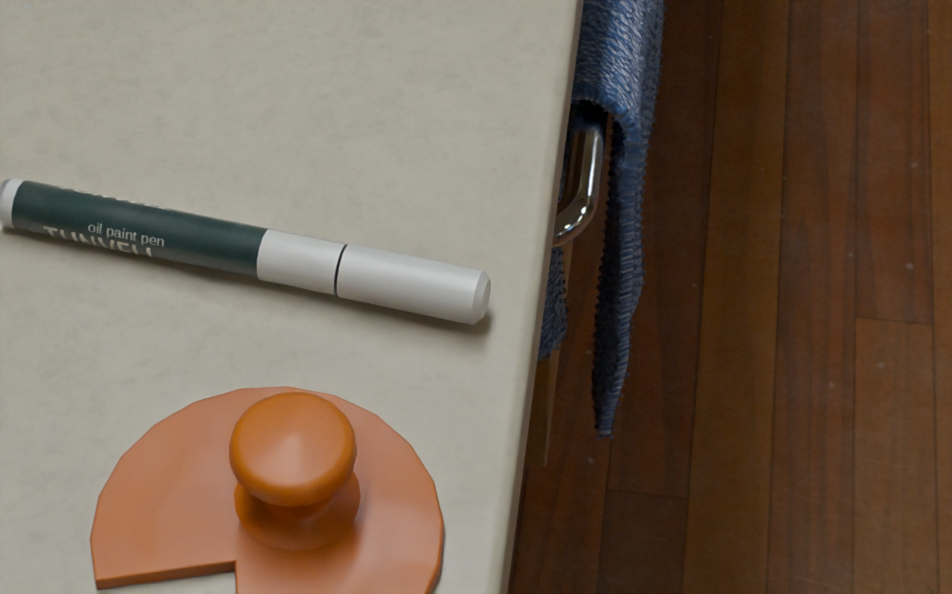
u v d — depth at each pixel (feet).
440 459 1.852
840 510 5.073
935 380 5.304
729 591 4.947
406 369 1.916
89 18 2.234
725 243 5.623
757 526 5.056
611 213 2.570
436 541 1.779
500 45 2.177
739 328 5.439
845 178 5.749
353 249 1.941
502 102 2.125
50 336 1.962
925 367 5.331
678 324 5.458
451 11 2.213
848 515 5.063
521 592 4.973
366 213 2.039
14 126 2.138
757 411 5.270
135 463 1.845
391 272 1.921
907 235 5.610
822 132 5.862
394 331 1.945
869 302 5.472
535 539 5.064
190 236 1.969
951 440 5.186
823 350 5.381
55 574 1.796
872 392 5.290
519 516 5.108
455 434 1.868
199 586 1.781
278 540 1.784
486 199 2.043
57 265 2.016
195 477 1.833
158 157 2.100
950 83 5.957
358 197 2.053
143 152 2.105
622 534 5.061
